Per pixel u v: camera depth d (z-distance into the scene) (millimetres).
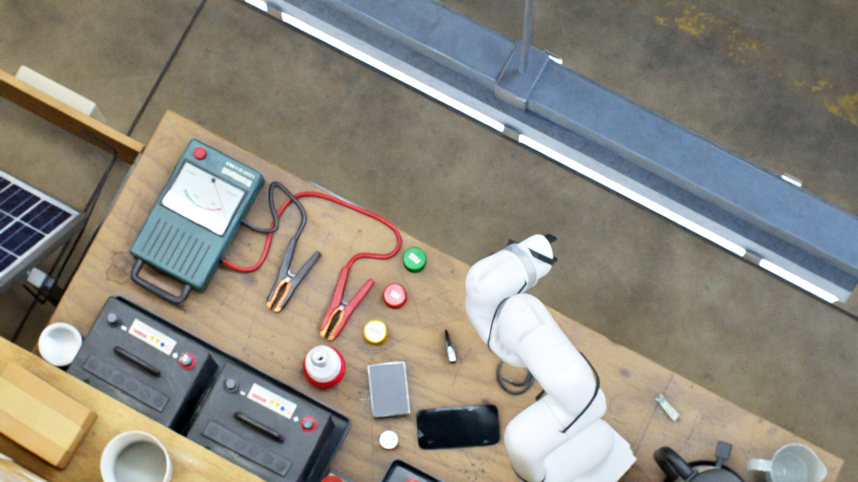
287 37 5172
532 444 3643
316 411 3954
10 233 4299
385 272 4176
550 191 5098
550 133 2642
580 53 5156
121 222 4200
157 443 3669
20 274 4207
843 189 5090
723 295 5049
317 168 5114
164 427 3728
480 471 4107
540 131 2643
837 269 2608
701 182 2578
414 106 5138
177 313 4167
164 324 4159
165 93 5151
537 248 3774
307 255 4184
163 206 4130
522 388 4134
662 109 5129
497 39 2612
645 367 4138
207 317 4165
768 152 5108
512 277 3720
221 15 5184
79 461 3719
